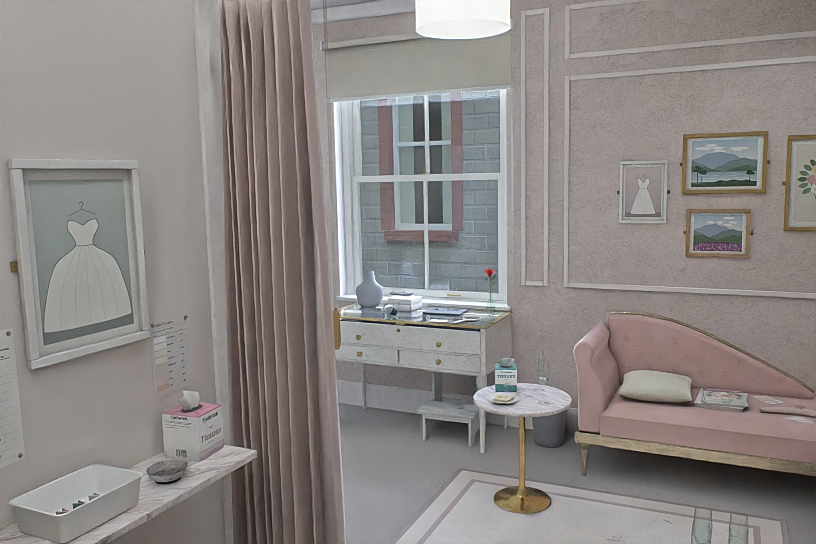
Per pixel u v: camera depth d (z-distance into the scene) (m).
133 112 1.805
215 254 2.086
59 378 1.637
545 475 3.998
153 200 1.876
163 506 1.621
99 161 1.692
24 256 1.525
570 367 4.575
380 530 3.412
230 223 2.086
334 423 2.006
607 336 4.220
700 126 4.064
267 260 1.996
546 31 4.358
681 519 3.447
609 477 3.954
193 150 2.004
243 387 2.070
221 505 2.169
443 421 4.920
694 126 4.077
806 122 3.835
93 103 1.694
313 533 2.116
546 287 4.576
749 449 3.554
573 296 4.508
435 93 4.706
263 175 1.963
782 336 4.019
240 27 1.961
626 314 4.258
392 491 3.835
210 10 2.029
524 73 4.449
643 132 4.201
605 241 4.377
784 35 3.817
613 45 4.211
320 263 1.927
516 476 3.993
